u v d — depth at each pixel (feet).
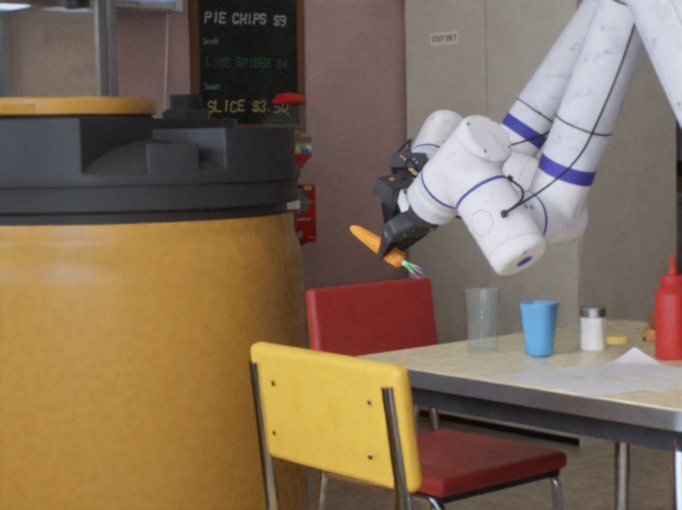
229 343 10.850
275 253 11.264
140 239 10.529
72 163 10.349
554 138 8.189
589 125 8.068
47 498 10.543
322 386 7.350
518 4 18.307
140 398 10.534
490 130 8.077
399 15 19.918
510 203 7.965
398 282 11.134
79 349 10.443
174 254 10.597
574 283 17.901
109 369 10.472
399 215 8.509
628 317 18.490
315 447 7.507
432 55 19.532
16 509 10.604
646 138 18.550
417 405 9.062
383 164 19.861
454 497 9.801
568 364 8.763
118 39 17.132
